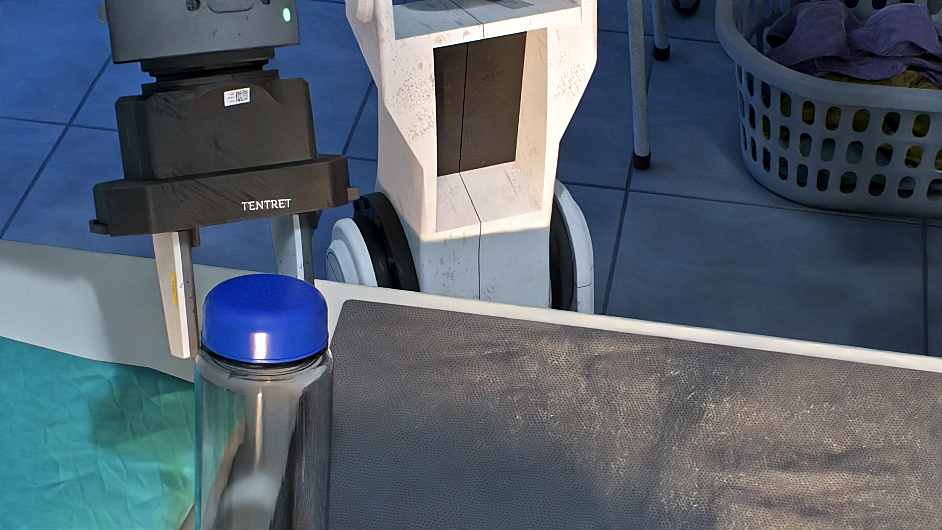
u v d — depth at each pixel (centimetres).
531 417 116.4
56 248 129.4
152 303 124.8
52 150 264.4
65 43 286.3
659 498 111.1
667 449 114.3
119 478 102.8
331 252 142.1
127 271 127.4
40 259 128.3
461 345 121.7
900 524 109.7
